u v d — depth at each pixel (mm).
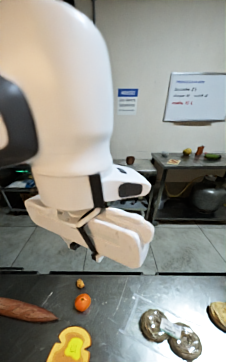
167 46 1439
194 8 1303
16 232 1851
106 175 165
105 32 1389
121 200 2075
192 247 1657
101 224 187
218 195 1751
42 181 153
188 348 468
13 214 2175
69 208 165
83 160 141
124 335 515
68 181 146
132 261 193
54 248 1637
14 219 2074
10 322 545
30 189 183
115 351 480
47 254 1568
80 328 523
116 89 1634
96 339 506
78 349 476
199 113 1750
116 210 183
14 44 93
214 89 1619
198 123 1820
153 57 1484
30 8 86
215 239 1763
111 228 181
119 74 1561
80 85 108
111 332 522
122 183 174
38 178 155
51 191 155
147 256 1551
